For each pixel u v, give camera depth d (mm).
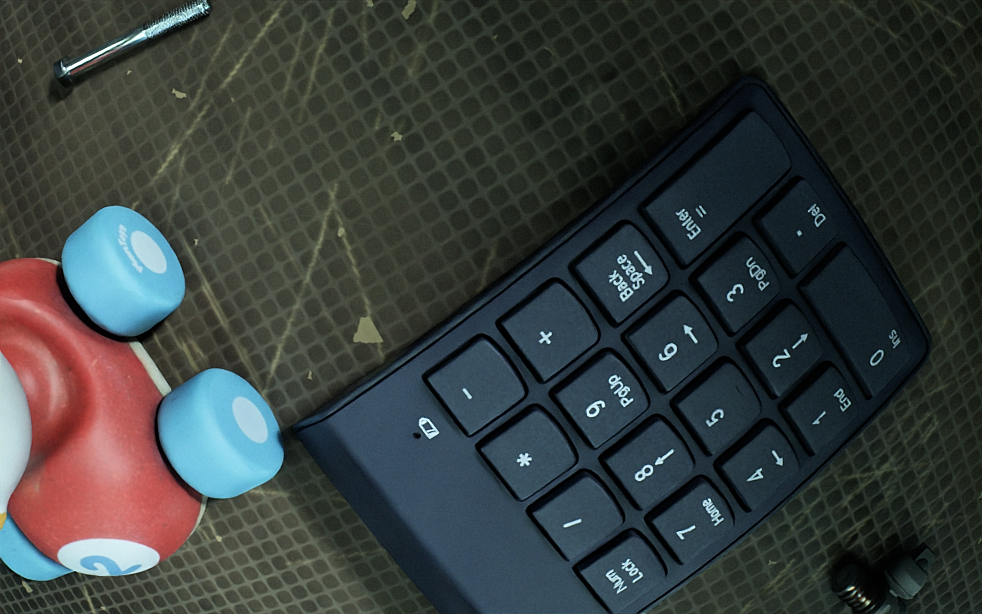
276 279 172
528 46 162
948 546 117
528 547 128
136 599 174
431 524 132
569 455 128
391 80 169
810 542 130
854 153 139
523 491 128
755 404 123
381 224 167
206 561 170
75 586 180
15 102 199
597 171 155
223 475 142
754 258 128
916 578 109
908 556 115
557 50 160
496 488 131
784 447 120
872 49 139
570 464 127
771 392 125
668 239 132
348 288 167
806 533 131
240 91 179
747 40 148
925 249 131
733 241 131
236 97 179
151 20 183
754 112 133
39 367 150
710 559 121
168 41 186
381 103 169
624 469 125
